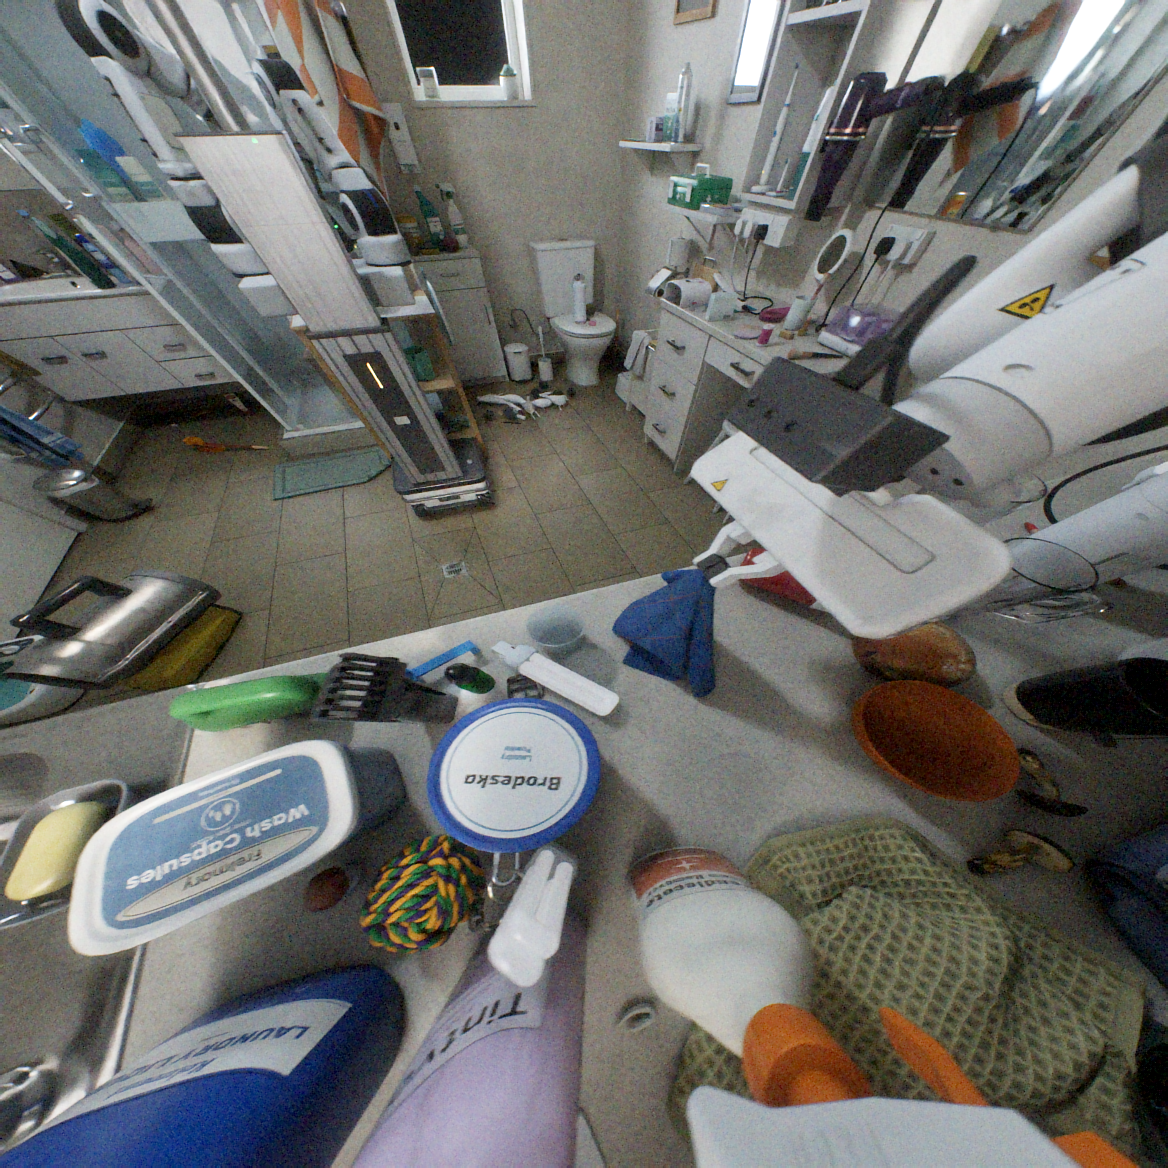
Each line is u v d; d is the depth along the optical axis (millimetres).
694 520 1734
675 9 1330
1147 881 249
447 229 1984
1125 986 228
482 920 232
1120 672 275
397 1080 221
